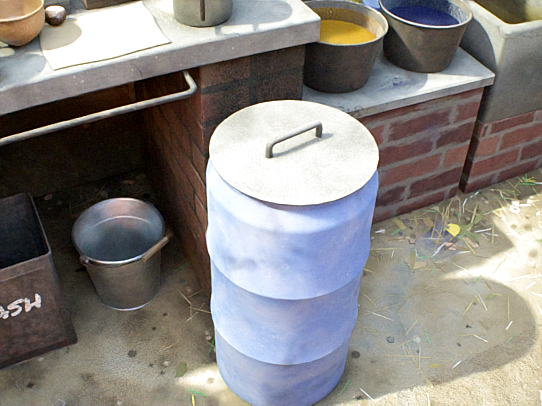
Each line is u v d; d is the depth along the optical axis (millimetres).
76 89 1241
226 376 1663
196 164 1623
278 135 1252
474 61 1981
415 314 1898
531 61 1985
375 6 2058
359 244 1329
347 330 1542
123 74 1268
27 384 1676
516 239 2134
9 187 2127
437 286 1978
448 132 2031
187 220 1898
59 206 2178
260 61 1433
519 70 1986
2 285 1522
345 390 1708
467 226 2167
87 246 1855
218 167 1244
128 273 1737
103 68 1240
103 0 1398
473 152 2173
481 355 1794
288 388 1573
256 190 1200
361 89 1832
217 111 1469
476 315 1899
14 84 1177
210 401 1671
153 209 1847
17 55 1253
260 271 1300
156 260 1800
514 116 2131
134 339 1802
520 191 2313
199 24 1335
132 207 1878
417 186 2137
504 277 2011
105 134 2179
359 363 1771
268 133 1320
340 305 1422
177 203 1954
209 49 1321
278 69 1469
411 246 2097
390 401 1684
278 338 1434
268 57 1435
